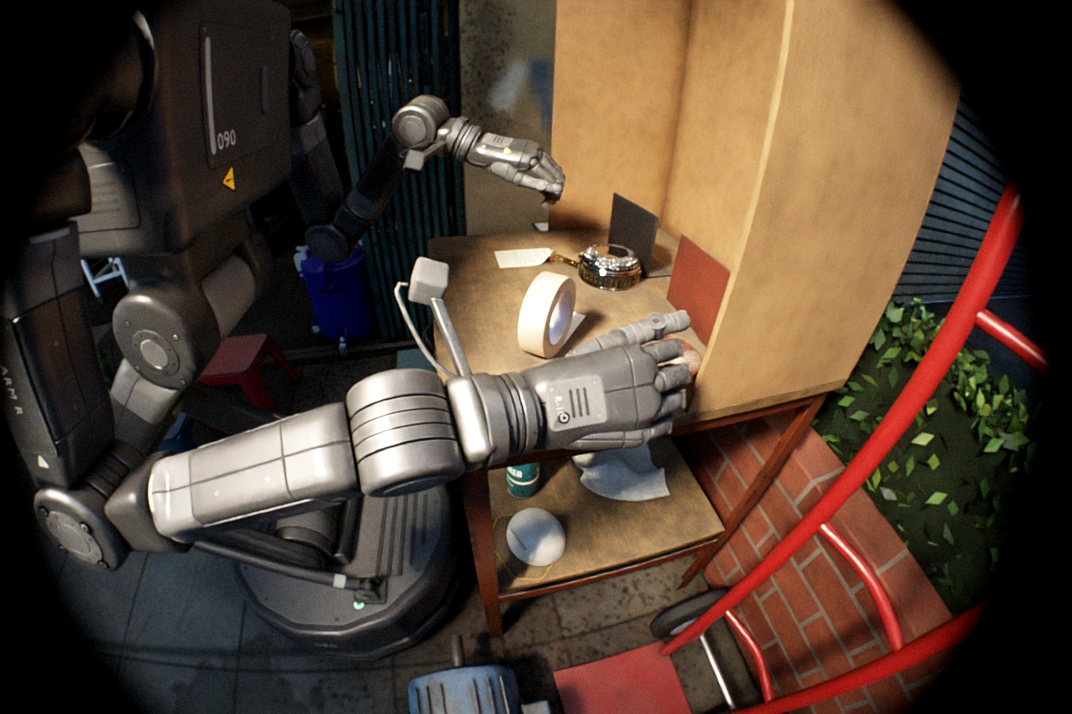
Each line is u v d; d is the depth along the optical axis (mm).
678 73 653
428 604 710
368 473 219
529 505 782
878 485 557
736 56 510
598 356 281
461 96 1125
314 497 223
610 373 274
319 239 670
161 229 250
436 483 247
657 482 814
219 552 528
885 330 519
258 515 225
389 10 939
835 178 258
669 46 616
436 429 235
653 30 592
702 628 607
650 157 759
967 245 2046
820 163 248
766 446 691
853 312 368
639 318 549
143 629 676
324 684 687
